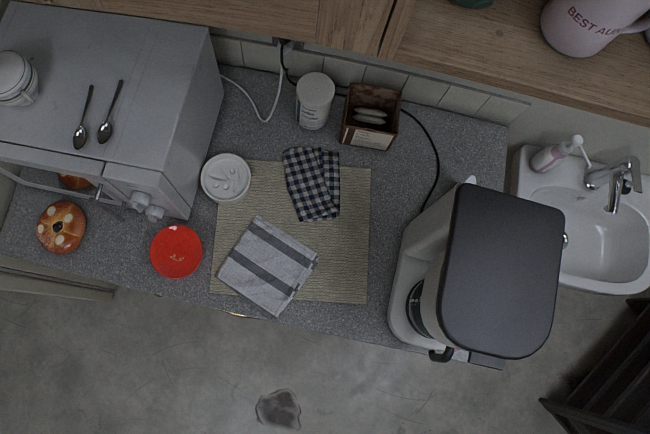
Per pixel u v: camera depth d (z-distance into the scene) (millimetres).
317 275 964
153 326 1839
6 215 994
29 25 789
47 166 743
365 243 978
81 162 736
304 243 978
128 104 754
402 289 921
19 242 981
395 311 912
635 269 1076
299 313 953
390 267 972
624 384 1623
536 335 616
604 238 1188
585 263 1182
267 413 1773
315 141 1028
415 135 1032
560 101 436
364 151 1023
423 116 1042
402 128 1035
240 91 1052
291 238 976
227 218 988
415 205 999
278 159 1019
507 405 1775
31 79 706
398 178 1011
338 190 989
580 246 1194
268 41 957
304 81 916
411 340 901
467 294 627
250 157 1020
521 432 1753
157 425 1761
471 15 442
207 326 1840
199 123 886
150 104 754
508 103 949
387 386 1794
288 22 424
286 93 1051
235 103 1046
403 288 921
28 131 746
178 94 757
